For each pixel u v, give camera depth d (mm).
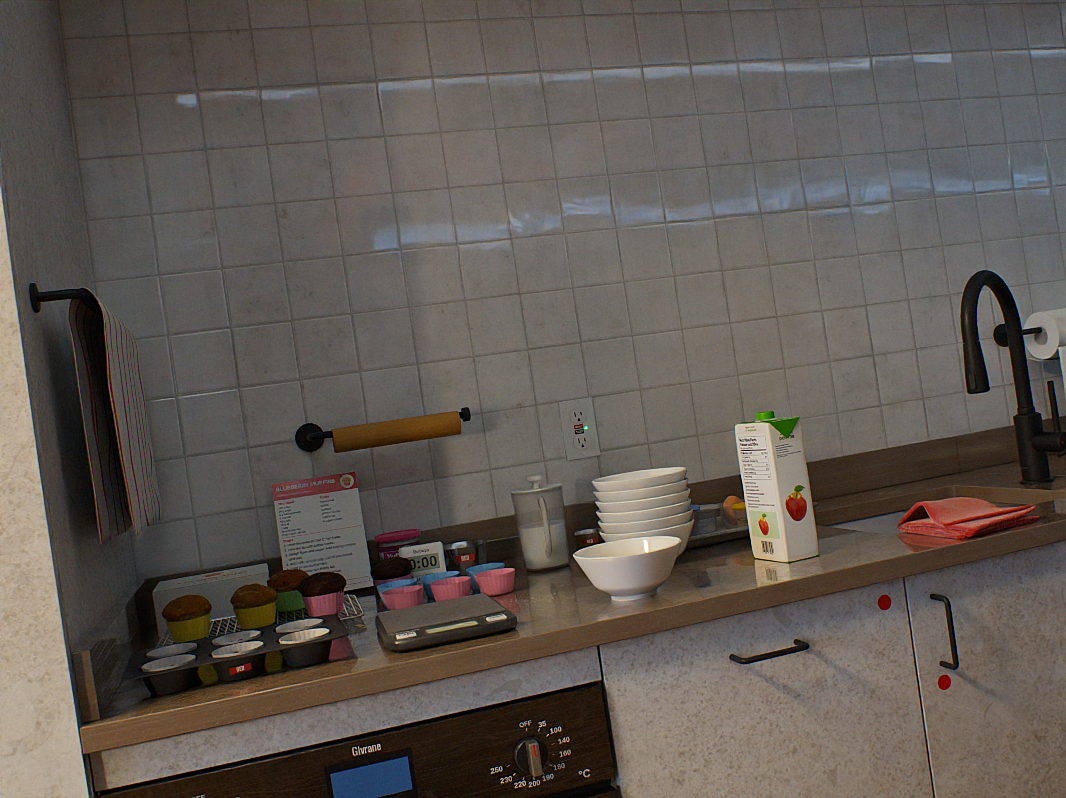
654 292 2038
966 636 1439
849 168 2174
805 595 1346
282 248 1847
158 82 1803
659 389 2031
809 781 1362
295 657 1249
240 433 1812
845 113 2178
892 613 1409
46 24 1615
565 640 1255
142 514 1376
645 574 1339
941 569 1433
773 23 2142
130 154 1784
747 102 2116
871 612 1400
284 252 1848
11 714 1089
